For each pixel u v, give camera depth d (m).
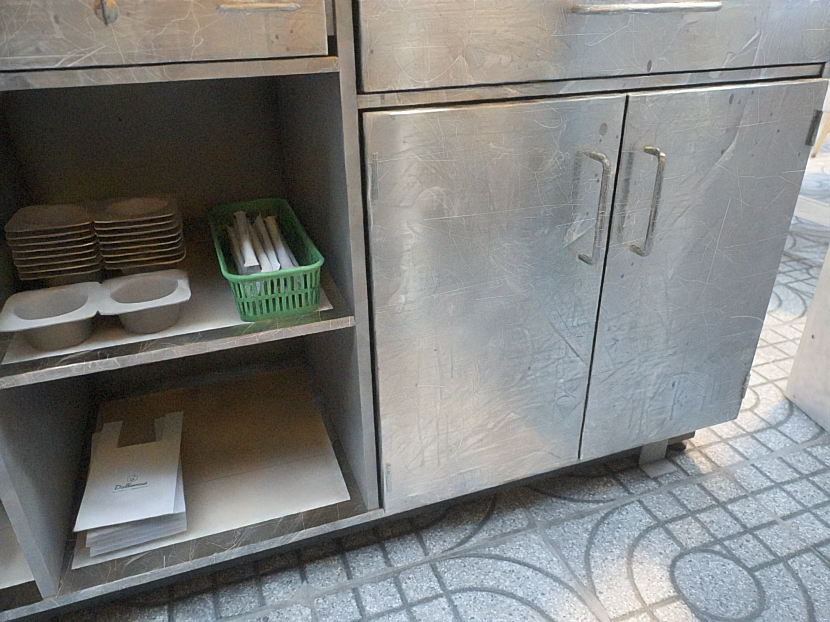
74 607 0.917
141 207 0.919
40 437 0.891
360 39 0.657
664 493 1.160
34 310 0.780
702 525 1.090
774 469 1.213
